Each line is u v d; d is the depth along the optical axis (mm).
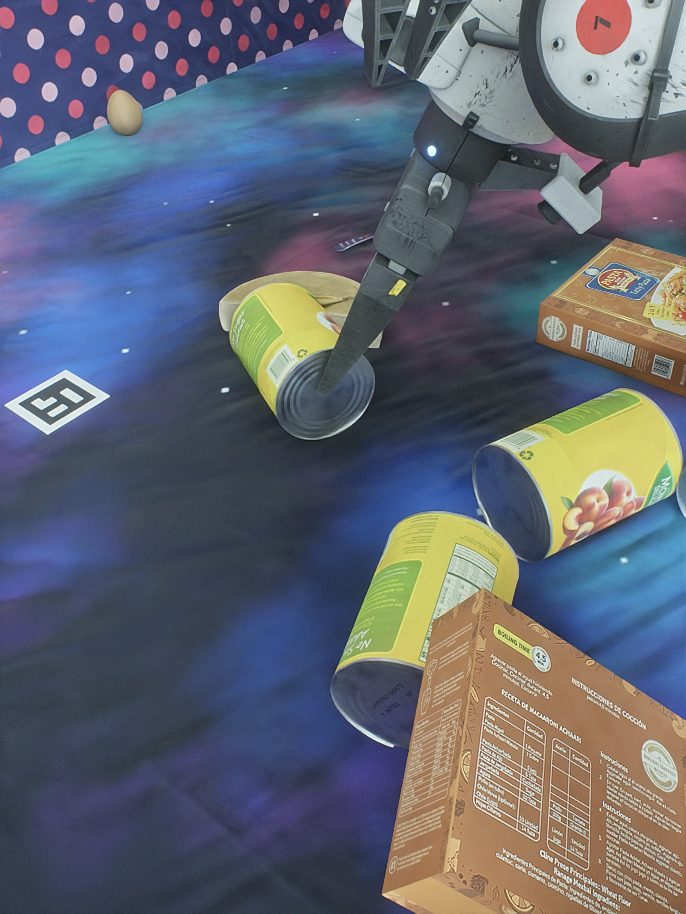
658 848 366
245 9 1235
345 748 456
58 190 991
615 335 666
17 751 465
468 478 603
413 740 368
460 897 310
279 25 1296
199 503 599
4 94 1014
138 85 1148
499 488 533
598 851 346
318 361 599
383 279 506
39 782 451
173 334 758
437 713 364
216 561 559
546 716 371
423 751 357
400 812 345
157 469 627
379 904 398
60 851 424
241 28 1243
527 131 466
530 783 345
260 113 1136
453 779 327
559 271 802
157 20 1132
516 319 747
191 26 1176
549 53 335
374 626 429
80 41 1061
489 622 382
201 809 436
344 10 1388
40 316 791
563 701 382
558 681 387
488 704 355
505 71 441
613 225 861
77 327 774
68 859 420
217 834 426
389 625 424
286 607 528
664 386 663
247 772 449
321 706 476
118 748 463
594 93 330
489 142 487
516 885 315
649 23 308
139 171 1019
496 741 347
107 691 490
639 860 356
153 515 593
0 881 414
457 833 313
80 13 1047
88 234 907
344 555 557
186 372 715
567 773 359
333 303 729
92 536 581
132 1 1094
